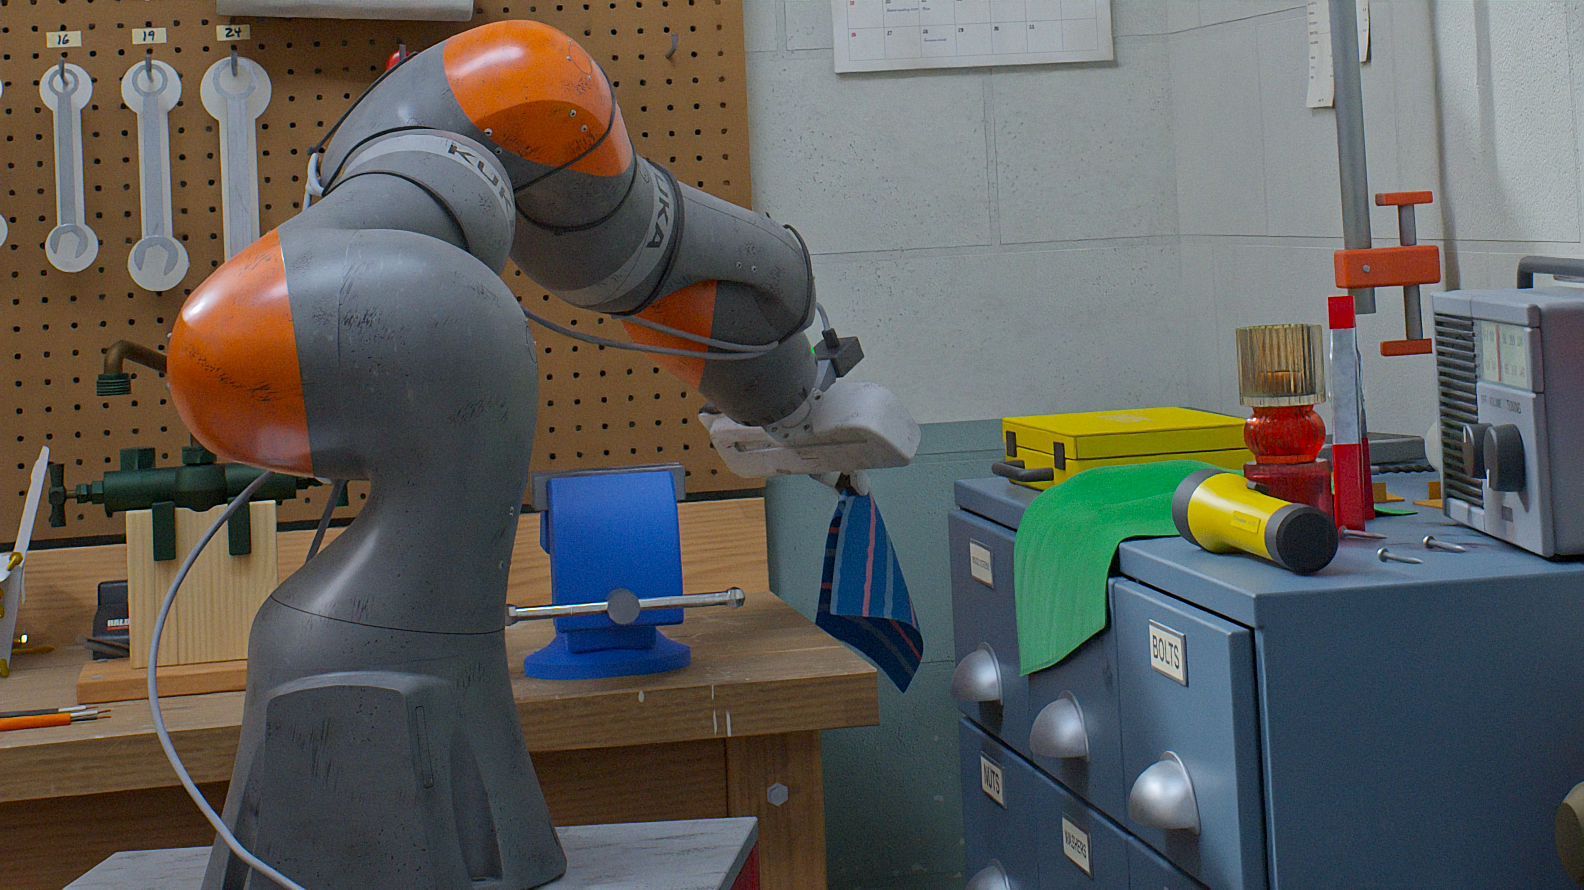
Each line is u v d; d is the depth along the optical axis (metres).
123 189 3.465
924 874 3.600
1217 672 2.085
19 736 2.847
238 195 3.447
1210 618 2.120
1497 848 2.058
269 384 2.455
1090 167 3.674
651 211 3.047
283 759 2.389
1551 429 2.121
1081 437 2.665
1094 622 2.370
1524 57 2.669
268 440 2.471
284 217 3.492
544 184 2.925
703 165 3.573
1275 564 2.183
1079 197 3.670
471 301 2.484
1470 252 2.806
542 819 2.505
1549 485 2.119
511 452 2.495
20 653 3.372
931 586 3.617
